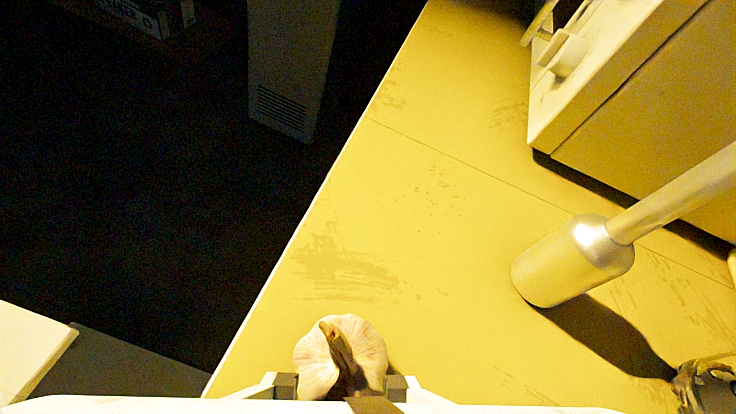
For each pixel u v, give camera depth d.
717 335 0.332
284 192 1.360
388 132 0.356
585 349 0.280
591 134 0.355
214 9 1.557
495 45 0.540
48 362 0.241
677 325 0.324
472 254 0.301
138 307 1.001
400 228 0.294
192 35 1.396
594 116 0.341
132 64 1.496
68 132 1.237
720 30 0.263
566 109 0.345
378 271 0.265
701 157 0.337
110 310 0.977
